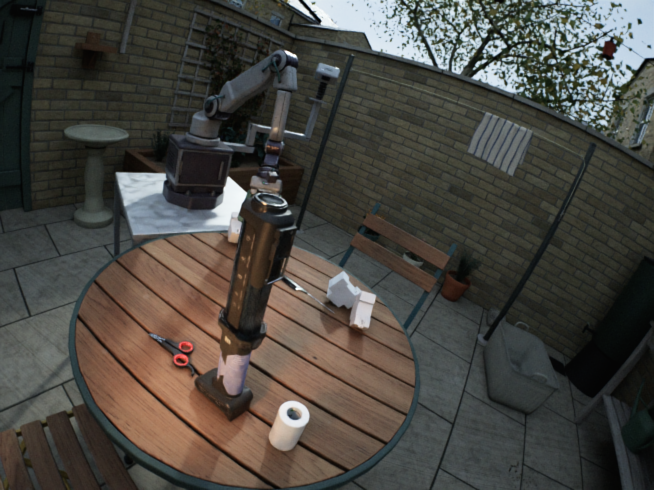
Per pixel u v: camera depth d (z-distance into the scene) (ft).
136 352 1.543
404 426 1.700
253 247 1.052
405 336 2.526
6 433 1.295
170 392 1.419
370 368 2.072
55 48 4.570
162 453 1.125
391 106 9.174
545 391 4.870
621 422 4.075
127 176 3.611
